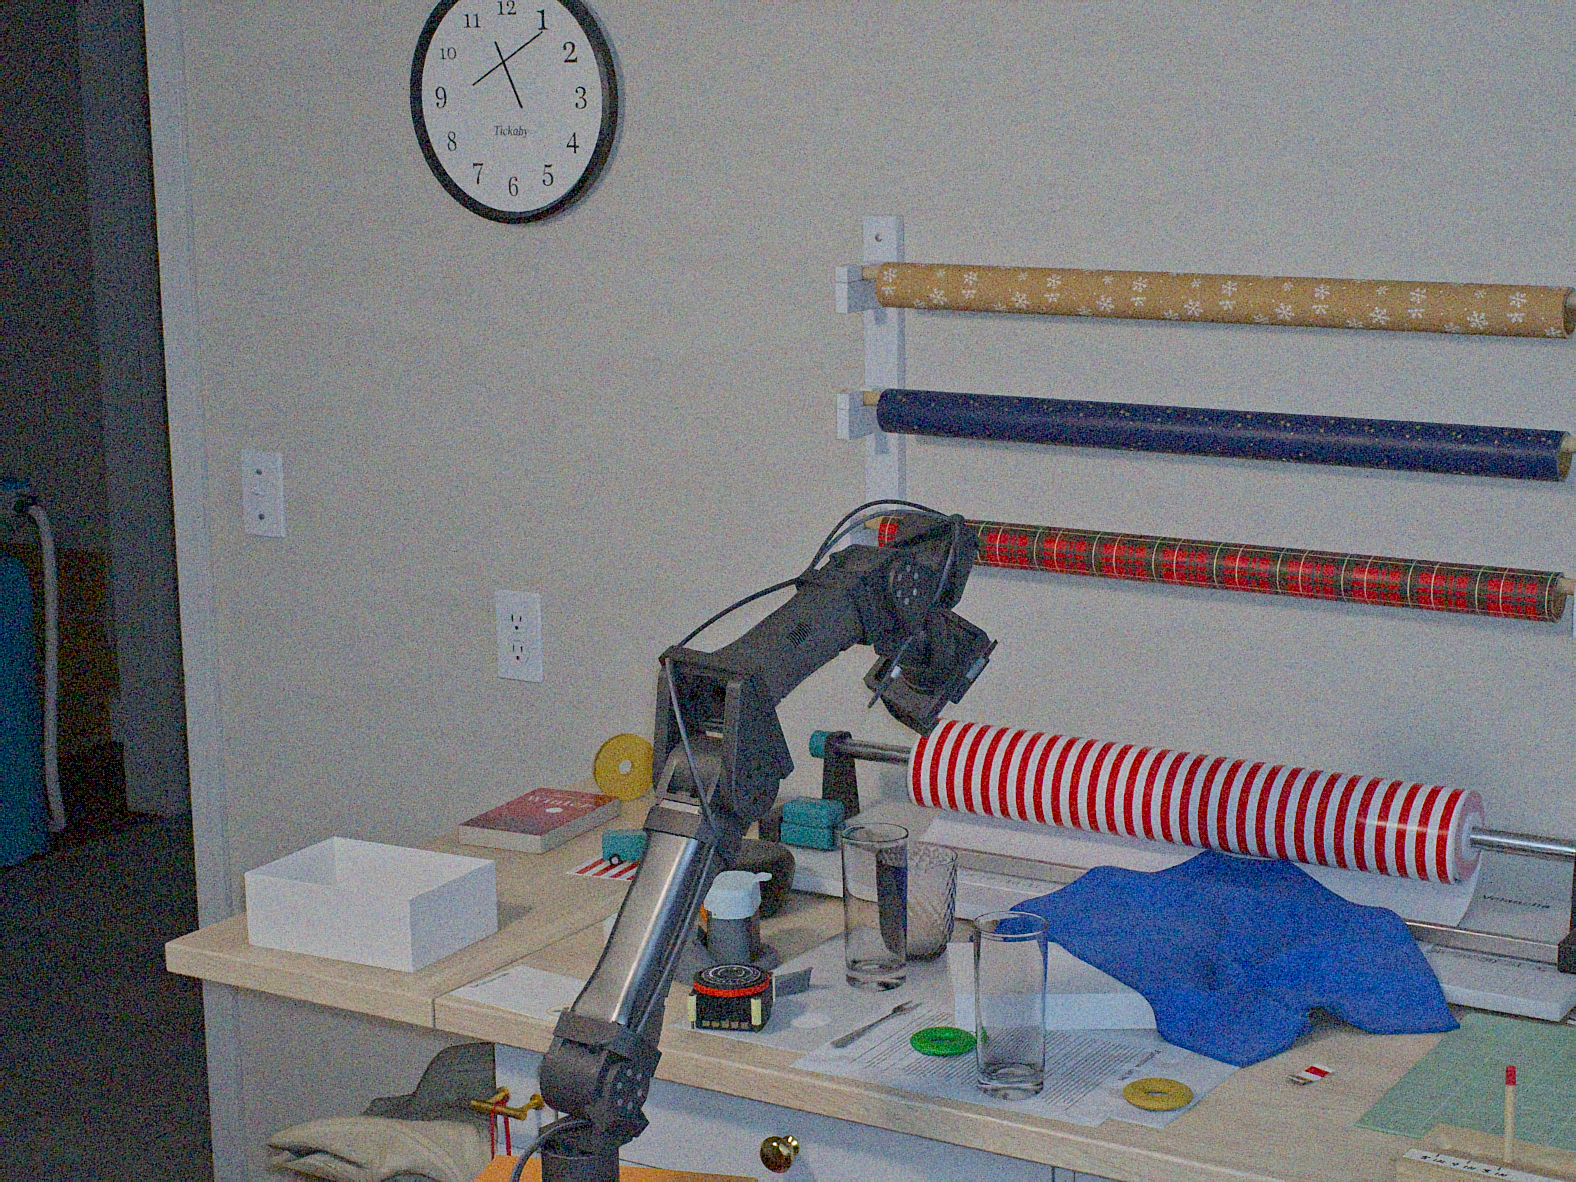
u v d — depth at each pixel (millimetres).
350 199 3590
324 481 3697
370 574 3683
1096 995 2572
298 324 3673
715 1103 2585
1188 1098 2392
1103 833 2977
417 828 3718
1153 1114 2379
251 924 2855
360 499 3670
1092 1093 2427
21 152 7145
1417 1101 2391
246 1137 3993
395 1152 2830
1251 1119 2366
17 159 7157
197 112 3701
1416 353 2879
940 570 2467
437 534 3611
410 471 3616
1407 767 2964
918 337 3185
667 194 3332
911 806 3237
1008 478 3156
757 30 3226
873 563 2421
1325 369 2934
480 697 3621
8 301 7265
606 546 3471
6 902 5986
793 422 3294
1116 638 3119
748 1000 2569
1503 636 2883
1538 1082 2429
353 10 3533
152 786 6624
